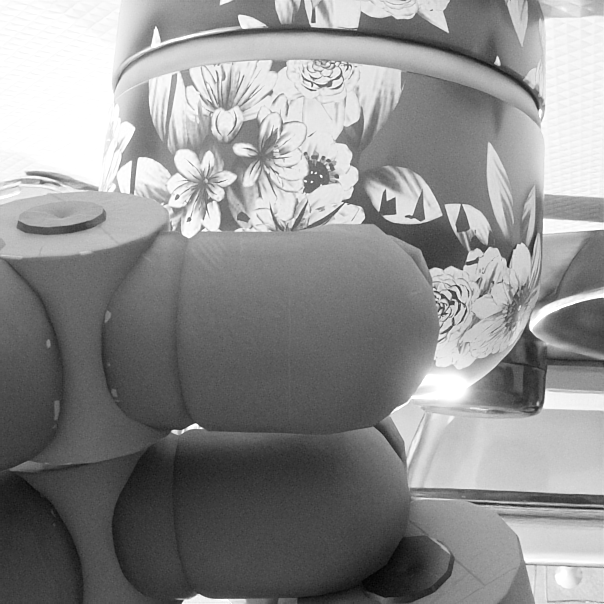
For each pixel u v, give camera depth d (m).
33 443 0.084
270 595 0.097
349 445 0.096
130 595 0.099
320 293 0.081
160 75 0.223
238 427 0.087
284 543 0.093
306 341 0.081
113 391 0.085
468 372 0.229
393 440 0.103
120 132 0.228
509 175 0.220
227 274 0.083
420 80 0.211
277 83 0.209
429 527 0.102
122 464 0.095
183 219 0.211
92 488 0.095
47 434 0.084
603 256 0.402
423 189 0.208
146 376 0.084
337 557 0.094
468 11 0.217
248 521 0.094
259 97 0.209
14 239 0.085
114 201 0.092
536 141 0.231
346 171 0.206
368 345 0.081
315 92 0.208
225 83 0.212
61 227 0.085
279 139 0.207
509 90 0.224
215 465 0.095
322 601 0.098
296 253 0.083
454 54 0.216
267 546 0.094
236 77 0.211
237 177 0.208
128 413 0.086
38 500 0.094
